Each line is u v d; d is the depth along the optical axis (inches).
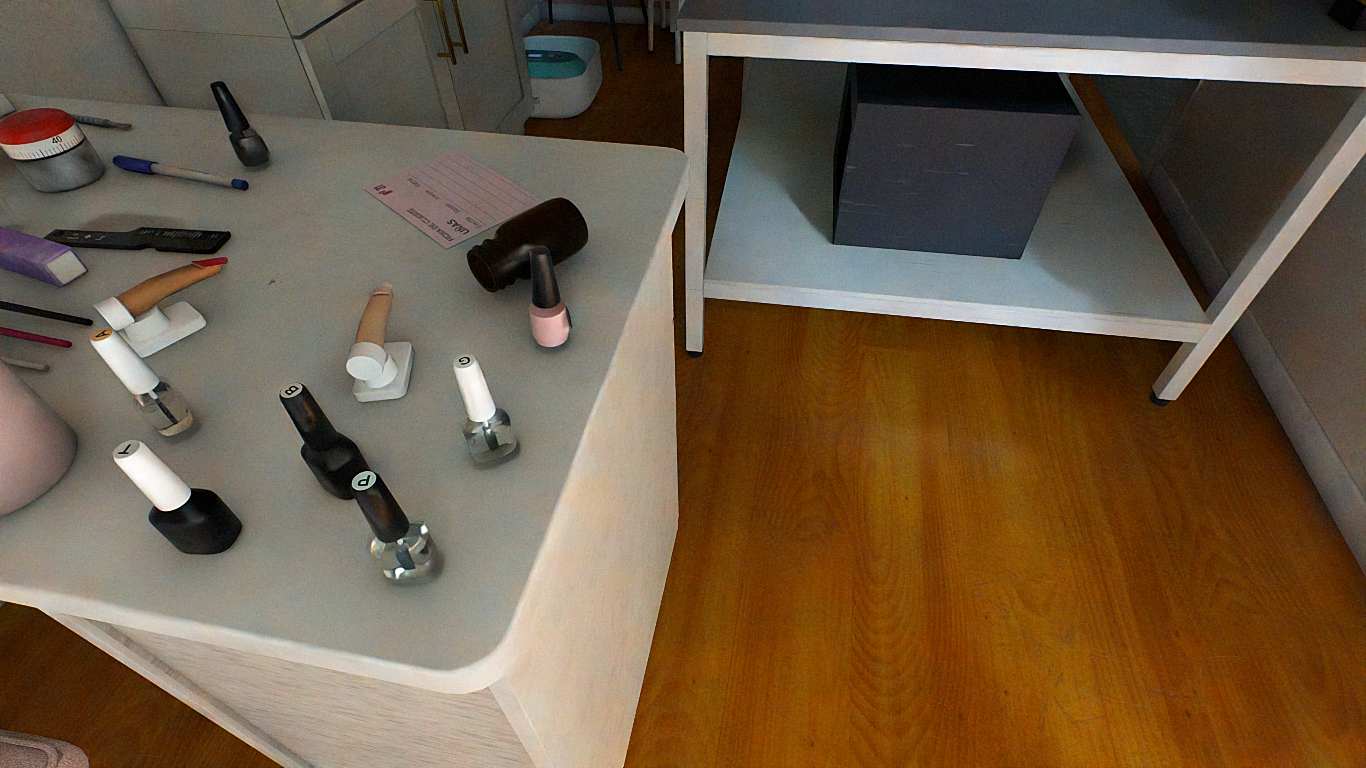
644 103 100.00
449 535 14.99
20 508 15.63
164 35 50.64
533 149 27.48
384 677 13.62
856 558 47.62
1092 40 38.32
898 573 46.78
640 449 28.52
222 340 19.60
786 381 59.79
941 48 40.23
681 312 66.55
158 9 49.24
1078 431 55.40
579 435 16.94
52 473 15.91
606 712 28.71
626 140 91.92
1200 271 69.41
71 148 25.13
